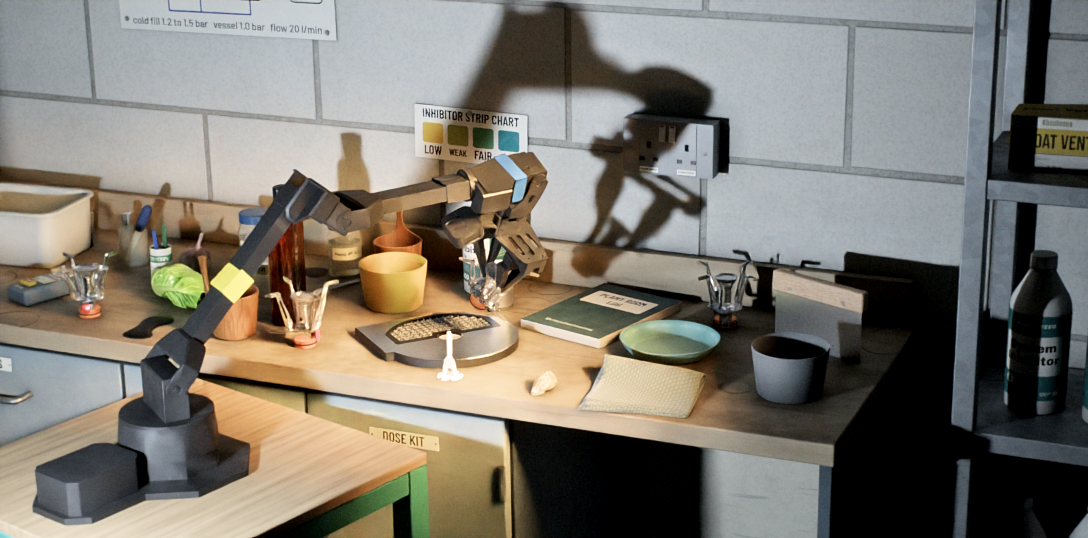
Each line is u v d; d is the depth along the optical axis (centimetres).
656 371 271.0
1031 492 278.6
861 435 271.1
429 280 318.7
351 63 321.5
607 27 301.8
